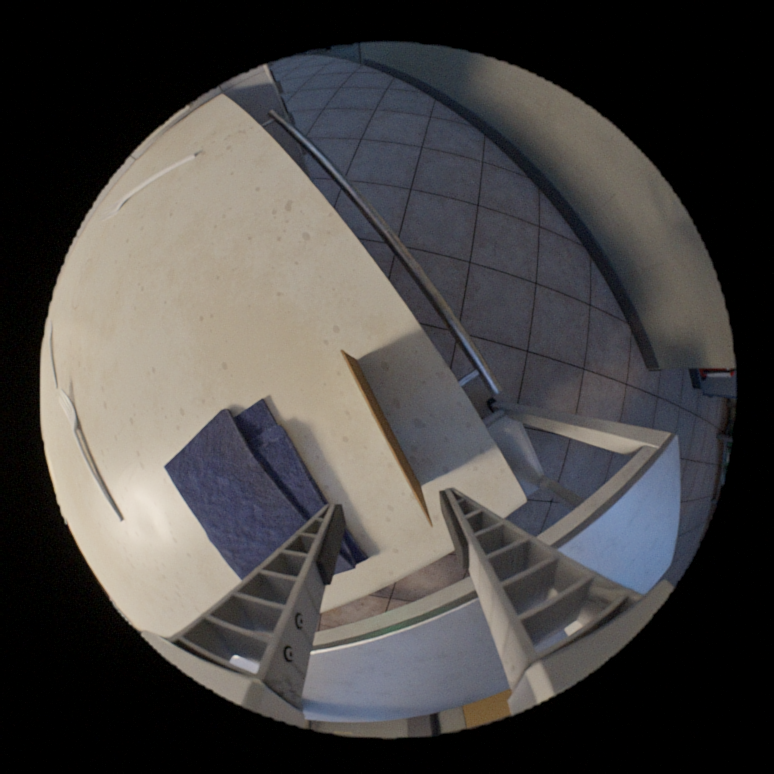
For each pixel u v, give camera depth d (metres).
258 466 0.218
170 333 0.232
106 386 0.234
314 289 0.230
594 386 1.143
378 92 1.099
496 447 0.233
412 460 0.234
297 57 1.060
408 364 0.232
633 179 0.553
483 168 1.116
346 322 0.231
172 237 0.229
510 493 0.234
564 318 1.135
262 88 0.282
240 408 0.233
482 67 0.584
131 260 0.229
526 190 1.118
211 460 0.220
